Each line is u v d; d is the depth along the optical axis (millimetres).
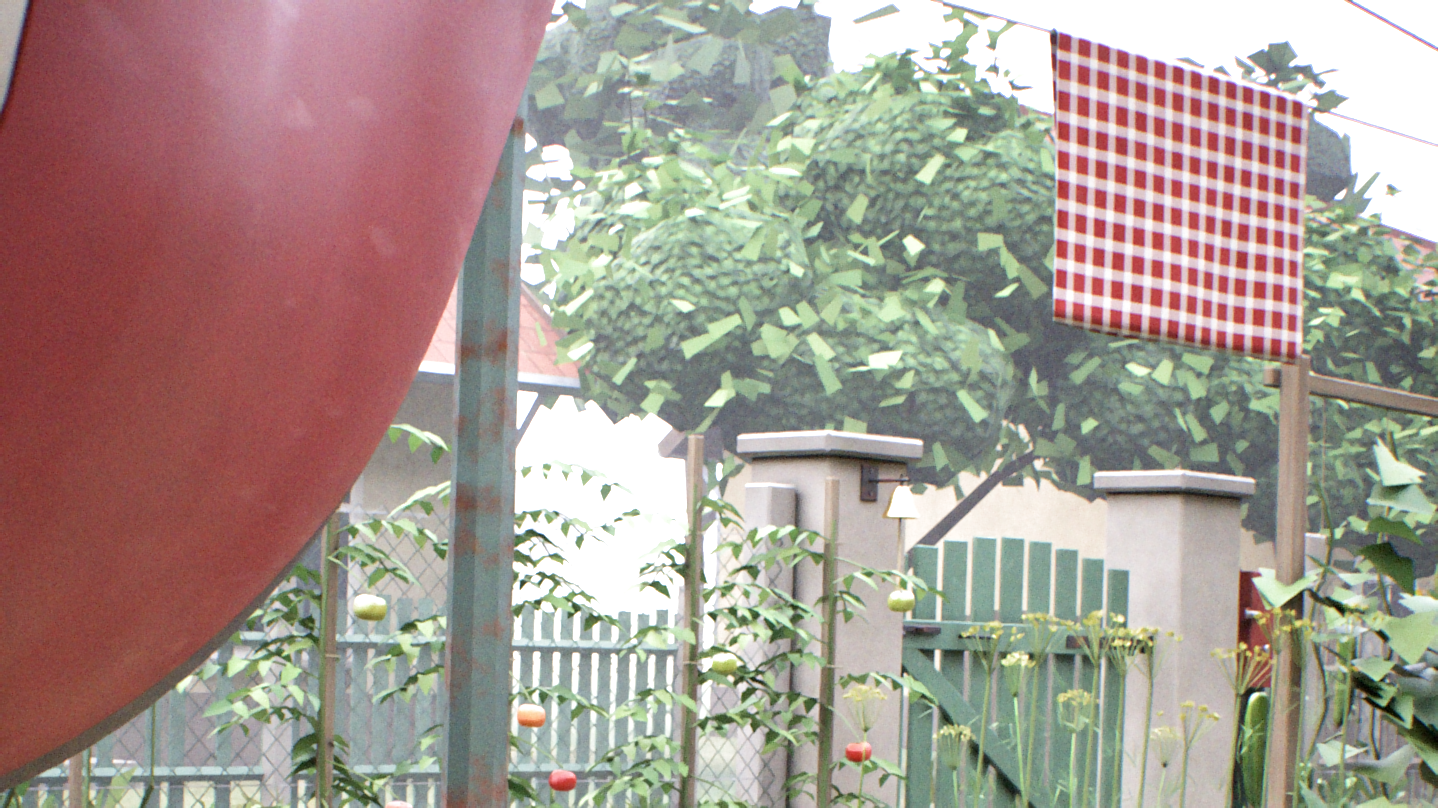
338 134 221
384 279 244
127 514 208
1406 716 4718
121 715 262
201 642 259
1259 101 3015
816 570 7109
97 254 173
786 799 7212
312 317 228
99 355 182
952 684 7620
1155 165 2900
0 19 147
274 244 210
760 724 6467
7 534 187
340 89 219
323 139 217
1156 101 2897
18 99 152
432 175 247
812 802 7137
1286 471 4696
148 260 182
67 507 194
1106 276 2861
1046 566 7840
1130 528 8159
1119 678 8081
